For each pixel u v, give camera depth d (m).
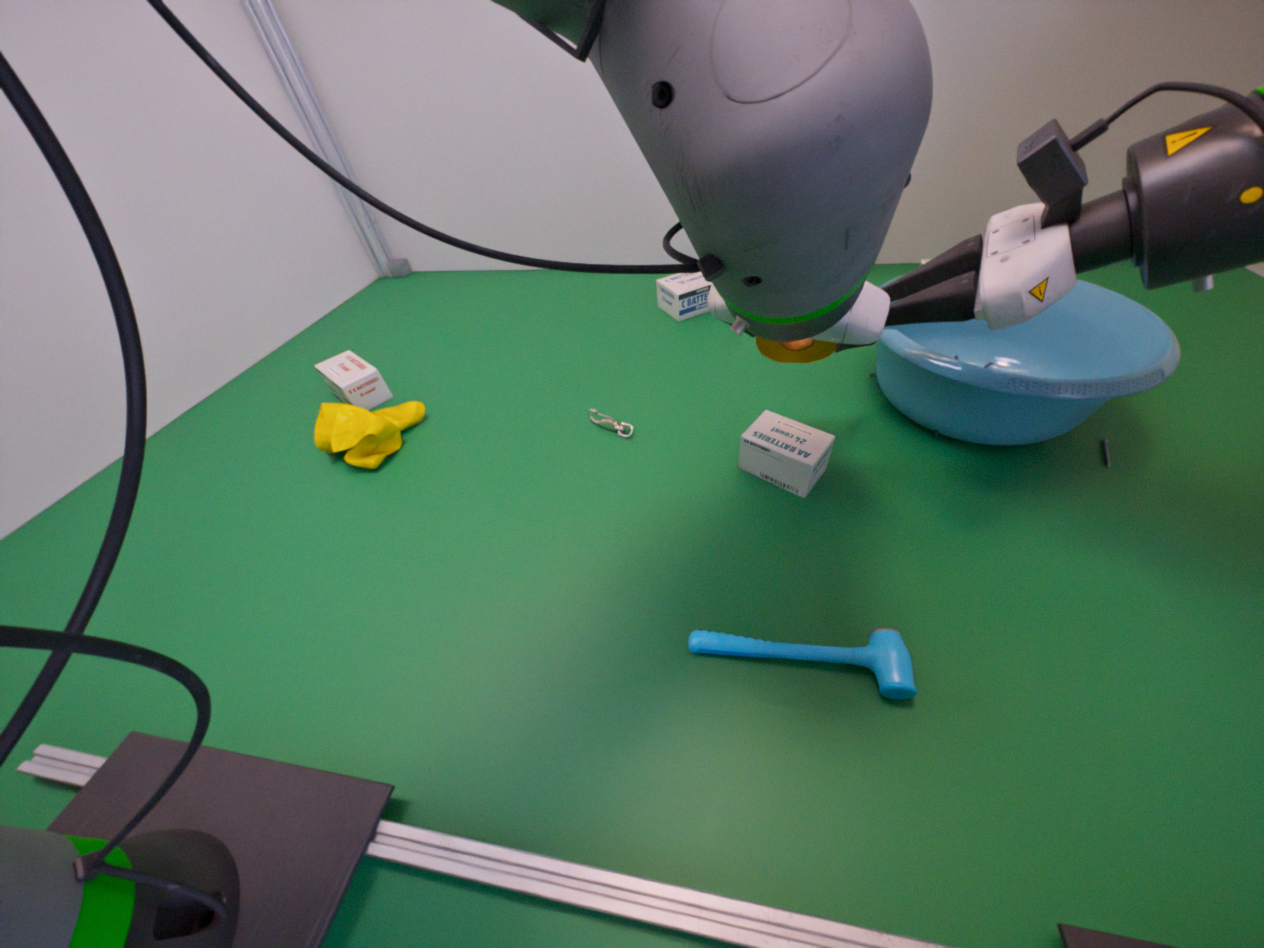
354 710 0.397
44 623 0.488
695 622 0.431
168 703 0.415
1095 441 0.559
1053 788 0.321
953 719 0.356
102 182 0.659
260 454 0.674
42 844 0.228
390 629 0.451
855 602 0.433
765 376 0.717
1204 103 0.741
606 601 0.454
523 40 0.825
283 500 0.598
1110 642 0.388
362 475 0.622
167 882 0.257
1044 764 0.331
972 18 0.717
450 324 0.944
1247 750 0.327
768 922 0.271
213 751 0.358
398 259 1.164
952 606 0.422
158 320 0.733
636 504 0.544
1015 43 0.728
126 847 0.269
